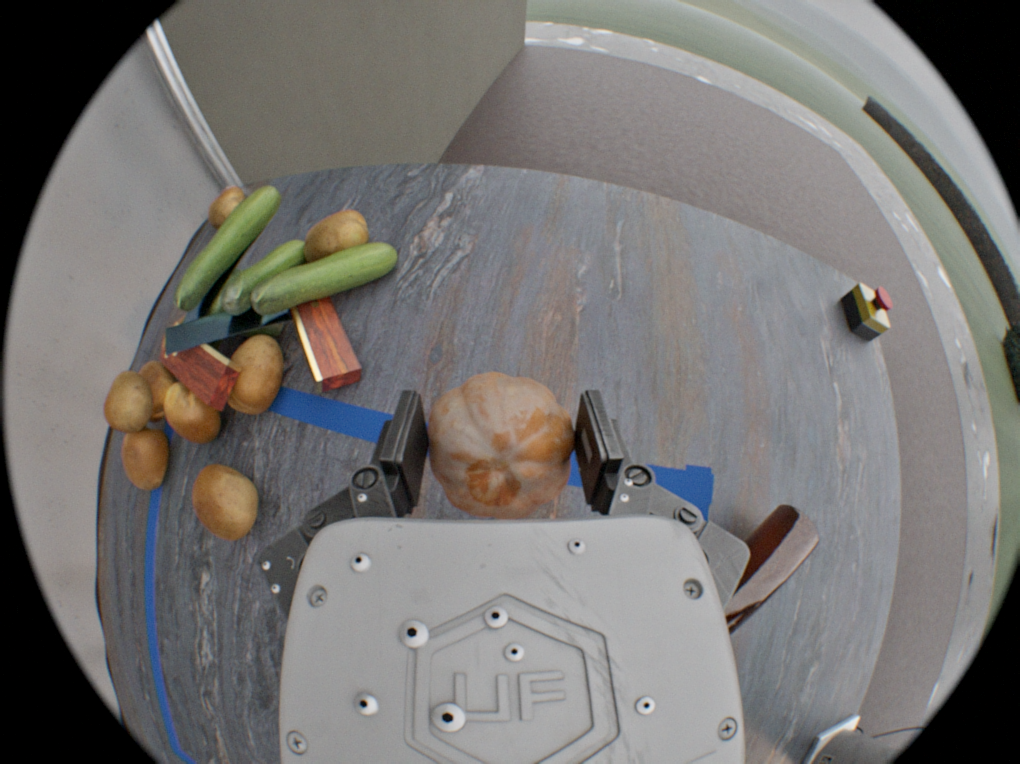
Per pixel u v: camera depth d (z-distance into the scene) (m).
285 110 0.550
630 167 1.817
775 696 0.200
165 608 0.197
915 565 0.951
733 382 0.326
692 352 0.336
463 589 0.060
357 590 0.057
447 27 1.126
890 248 2.006
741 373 0.331
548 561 0.066
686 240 0.394
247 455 0.280
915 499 1.111
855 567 0.249
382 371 0.317
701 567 0.065
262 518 0.260
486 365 0.323
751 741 0.178
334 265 0.296
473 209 0.396
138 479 0.211
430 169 0.429
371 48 0.726
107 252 0.206
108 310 0.240
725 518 0.278
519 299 0.349
